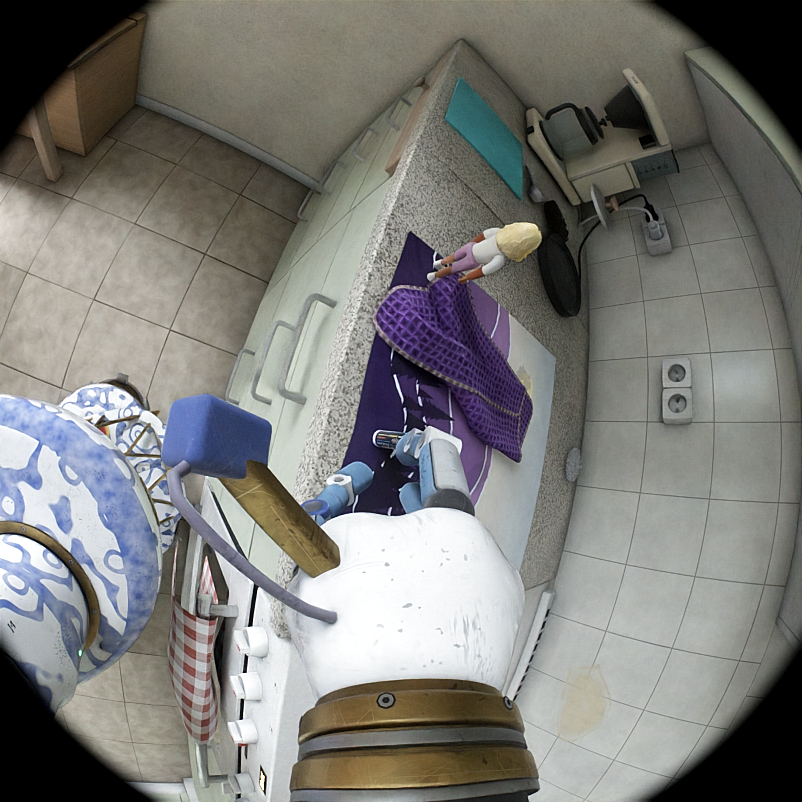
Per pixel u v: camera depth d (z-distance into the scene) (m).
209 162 0.883
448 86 0.400
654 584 0.424
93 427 0.231
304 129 0.863
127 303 0.759
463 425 0.374
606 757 0.291
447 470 0.122
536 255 0.532
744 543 0.314
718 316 0.451
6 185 0.355
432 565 0.080
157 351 0.836
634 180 0.545
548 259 0.516
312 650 0.068
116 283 0.728
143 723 0.569
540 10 0.332
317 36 0.499
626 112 0.413
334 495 0.178
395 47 0.531
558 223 0.586
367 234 0.392
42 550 0.142
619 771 0.250
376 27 0.470
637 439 0.552
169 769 0.539
